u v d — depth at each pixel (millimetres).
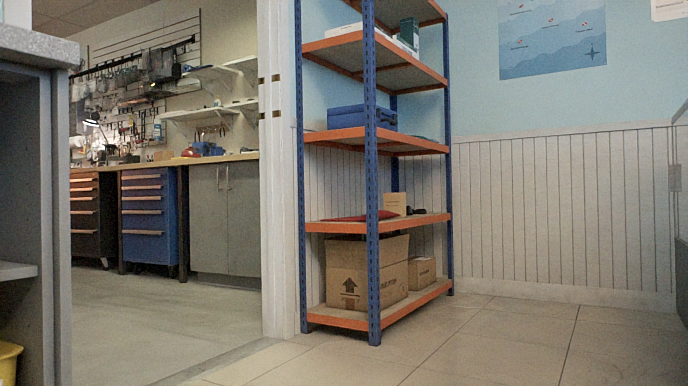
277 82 1935
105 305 2621
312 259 2119
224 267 3027
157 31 4327
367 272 1973
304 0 2109
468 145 2752
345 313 1970
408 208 2392
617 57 2338
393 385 1448
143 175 3435
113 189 3931
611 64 2352
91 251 3882
